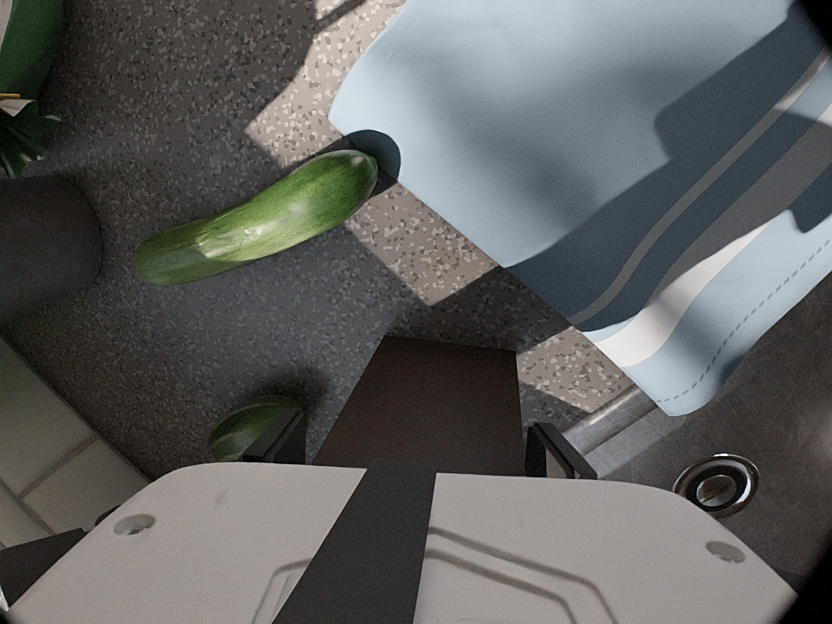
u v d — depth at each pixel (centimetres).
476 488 7.1
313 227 19.6
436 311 22.6
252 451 10.8
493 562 5.1
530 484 7.3
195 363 27.4
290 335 25.1
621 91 17.0
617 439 22.5
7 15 16.7
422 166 18.6
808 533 39.9
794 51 14.7
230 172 22.5
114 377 29.7
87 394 31.0
